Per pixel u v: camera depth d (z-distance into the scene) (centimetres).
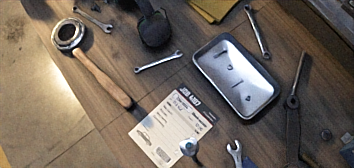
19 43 207.8
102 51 94.2
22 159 178.1
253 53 88.5
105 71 91.8
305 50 87.0
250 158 78.7
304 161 75.6
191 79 87.9
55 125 183.4
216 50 88.6
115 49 93.9
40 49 203.5
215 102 84.9
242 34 91.0
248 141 80.3
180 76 88.6
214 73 86.3
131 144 83.5
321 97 81.8
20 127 185.5
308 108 81.2
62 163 174.8
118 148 83.5
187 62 89.8
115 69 91.6
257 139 80.1
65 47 94.0
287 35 89.3
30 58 202.1
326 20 82.4
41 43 205.1
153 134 83.7
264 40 89.5
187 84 87.6
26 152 179.4
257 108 81.5
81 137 179.0
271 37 89.6
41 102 189.8
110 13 98.7
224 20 93.2
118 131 85.1
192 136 82.3
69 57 94.9
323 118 79.7
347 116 79.0
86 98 89.5
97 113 87.6
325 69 84.4
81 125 181.6
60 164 174.7
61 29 97.2
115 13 98.5
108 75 91.2
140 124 85.0
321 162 75.8
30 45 205.8
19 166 176.7
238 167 77.5
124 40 94.6
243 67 85.9
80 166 173.1
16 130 185.2
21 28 212.2
